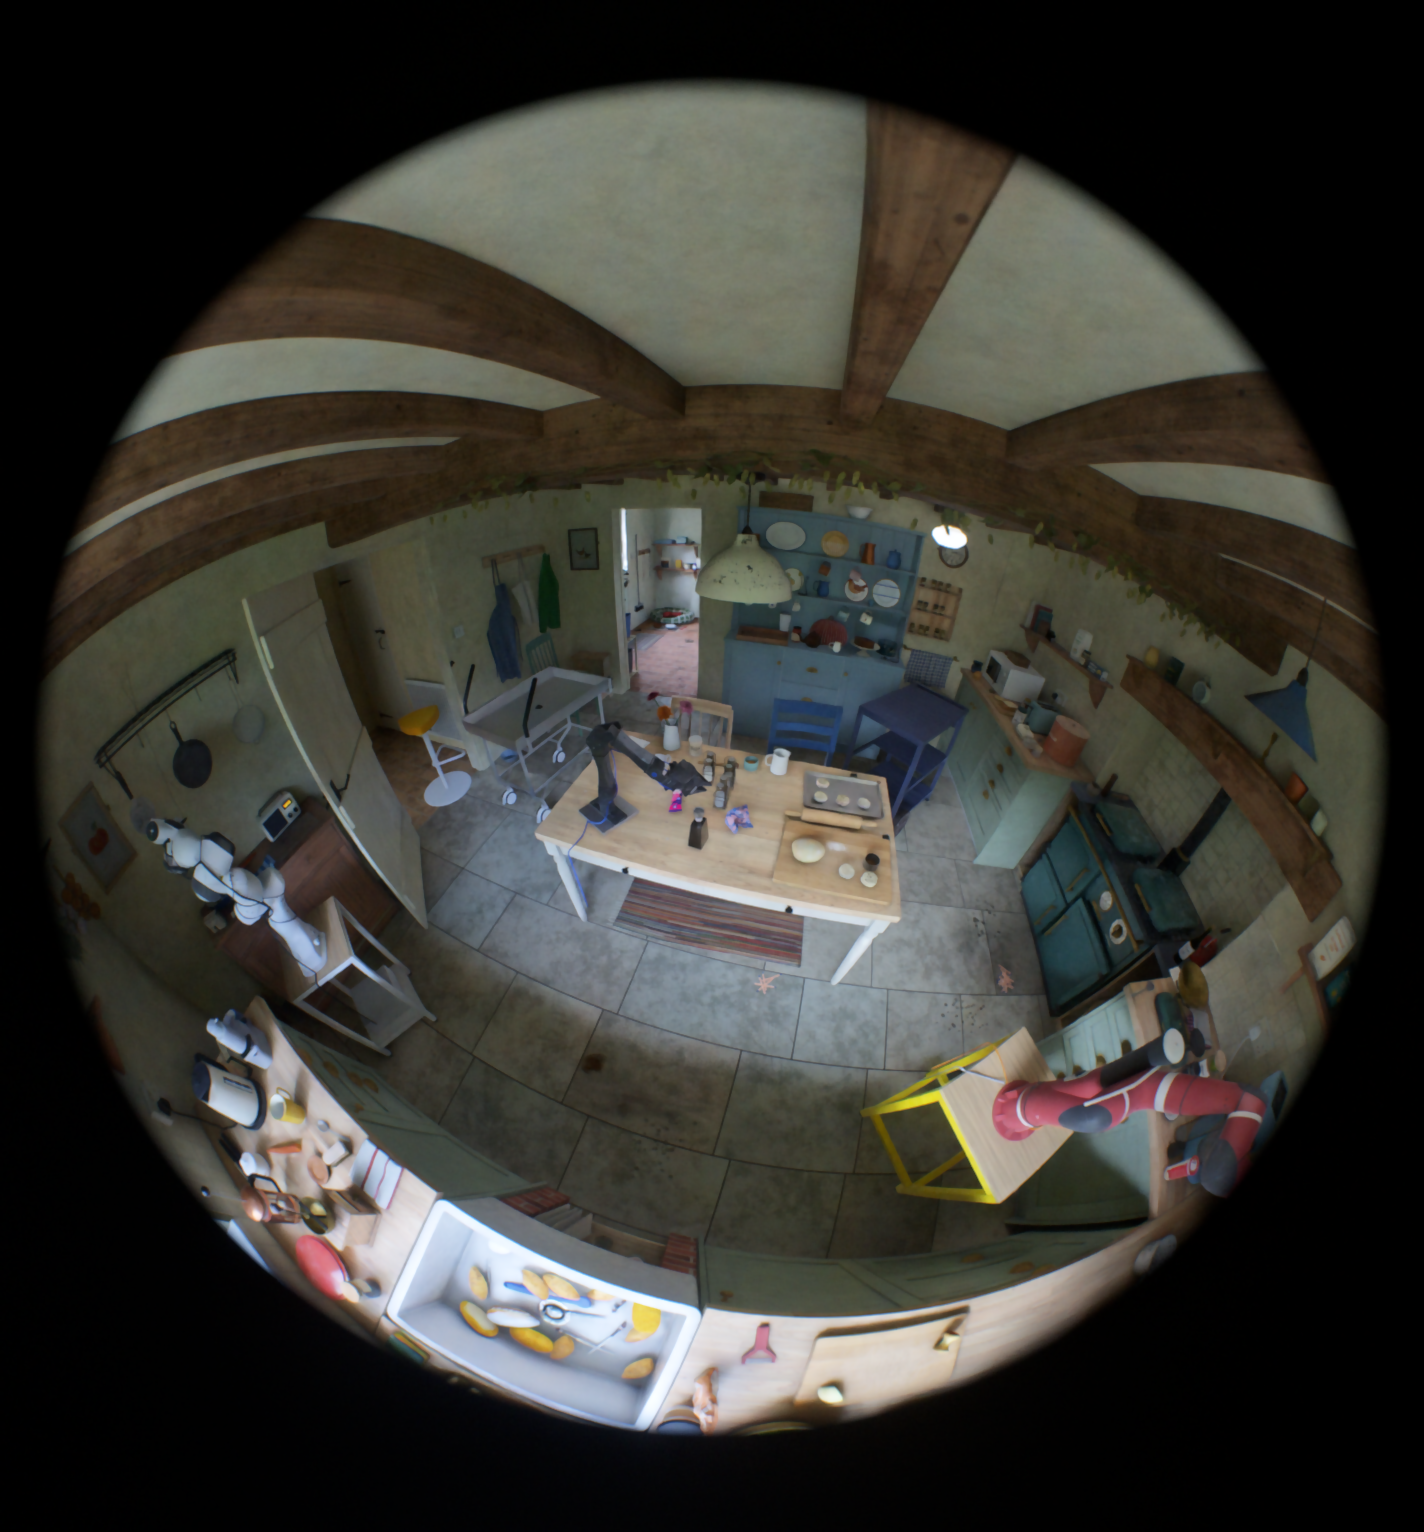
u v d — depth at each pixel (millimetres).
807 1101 1226
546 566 3066
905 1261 442
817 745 2252
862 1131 1078
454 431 574
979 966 1694
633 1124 1128
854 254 158
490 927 1855
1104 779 1661
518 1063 1277
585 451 847
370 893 1595
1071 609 2010
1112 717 1573
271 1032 460
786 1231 726
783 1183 916
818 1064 1369
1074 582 1935
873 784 1832
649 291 270
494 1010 1470
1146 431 163
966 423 574
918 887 2197
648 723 3697
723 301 301
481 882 2097
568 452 854
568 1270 272
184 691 601
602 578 3452
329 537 1182
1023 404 383
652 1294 253
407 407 413
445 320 161
